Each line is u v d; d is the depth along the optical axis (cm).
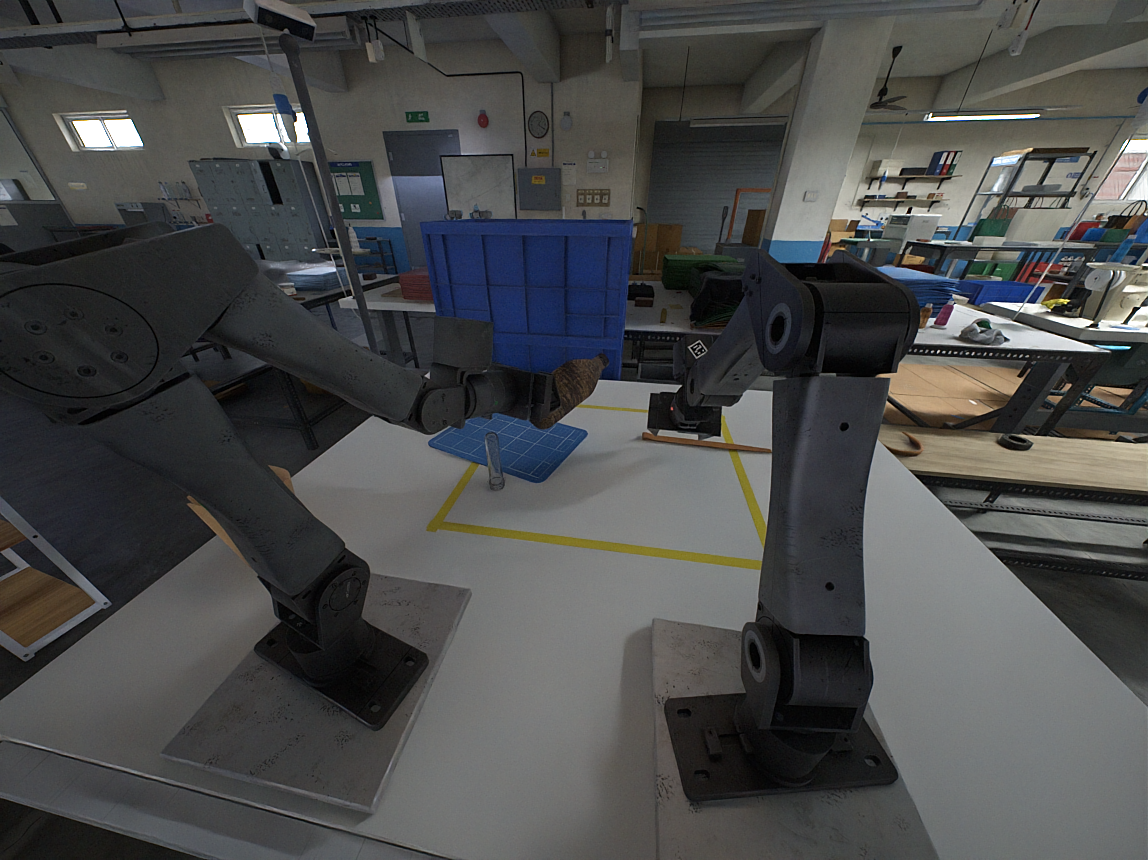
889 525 61.2
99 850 80.6
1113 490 114.4
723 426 88.7
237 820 31.8
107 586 136.5
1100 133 616.6
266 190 567.6
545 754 35.5
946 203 693.1
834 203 391.9
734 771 32.6
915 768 34.6
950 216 701.7
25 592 131.2
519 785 33.6
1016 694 39.9
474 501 65.9
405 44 500.4
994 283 453.3
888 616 47.5
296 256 629.2
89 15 426.5
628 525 61.0
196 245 20.8
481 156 518.3
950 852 30.1
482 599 49.5
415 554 55.9
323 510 63.9
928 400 269.3
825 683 27.4
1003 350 135.6
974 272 718.3
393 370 35.4
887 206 709.2
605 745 36.1
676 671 40.5
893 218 560.2
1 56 193.9
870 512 63.8
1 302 15.9
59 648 117.3
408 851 30.3
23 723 37.5
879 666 42.4
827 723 29.8
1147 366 164.0
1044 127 623.4
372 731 35.8
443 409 42.1
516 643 44.5
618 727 37.3
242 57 413.6
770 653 28.7
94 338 18.4
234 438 25.1
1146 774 34.3
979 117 476.7
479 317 119.6
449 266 112.8
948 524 61.4
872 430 26.7
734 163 711.6
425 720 37.8
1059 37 441.7
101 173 657.5
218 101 570.9
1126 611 128.9
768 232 429.7
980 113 472.4
